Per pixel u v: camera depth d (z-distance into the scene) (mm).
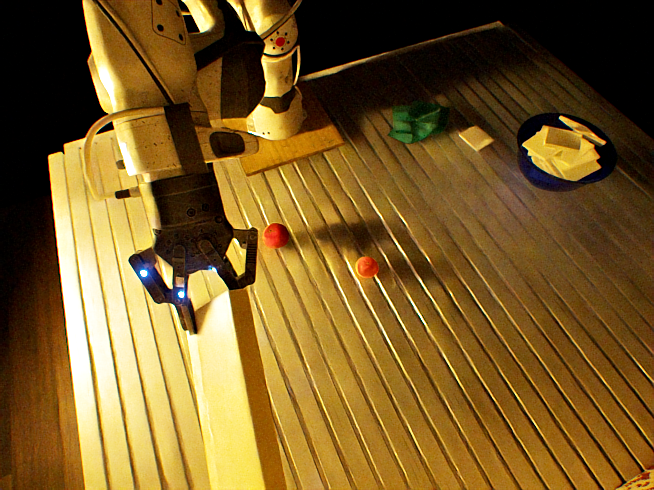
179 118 331
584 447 740
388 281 917
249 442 339
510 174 1077
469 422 764
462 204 1027
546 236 976
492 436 751
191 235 396
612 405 778
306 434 766
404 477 728
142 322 870
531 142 972
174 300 409
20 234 1943
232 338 357
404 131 1149
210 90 427
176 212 363
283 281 918
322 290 906
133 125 337
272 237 918
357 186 1058
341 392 805
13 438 1482
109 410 778
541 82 1275
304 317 874
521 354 830
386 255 951
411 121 1180
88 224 1001
